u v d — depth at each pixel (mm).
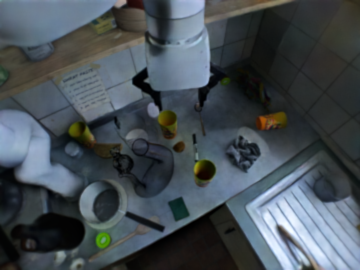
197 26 215
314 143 821
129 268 1303
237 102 953
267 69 990
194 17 201
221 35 835
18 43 156
